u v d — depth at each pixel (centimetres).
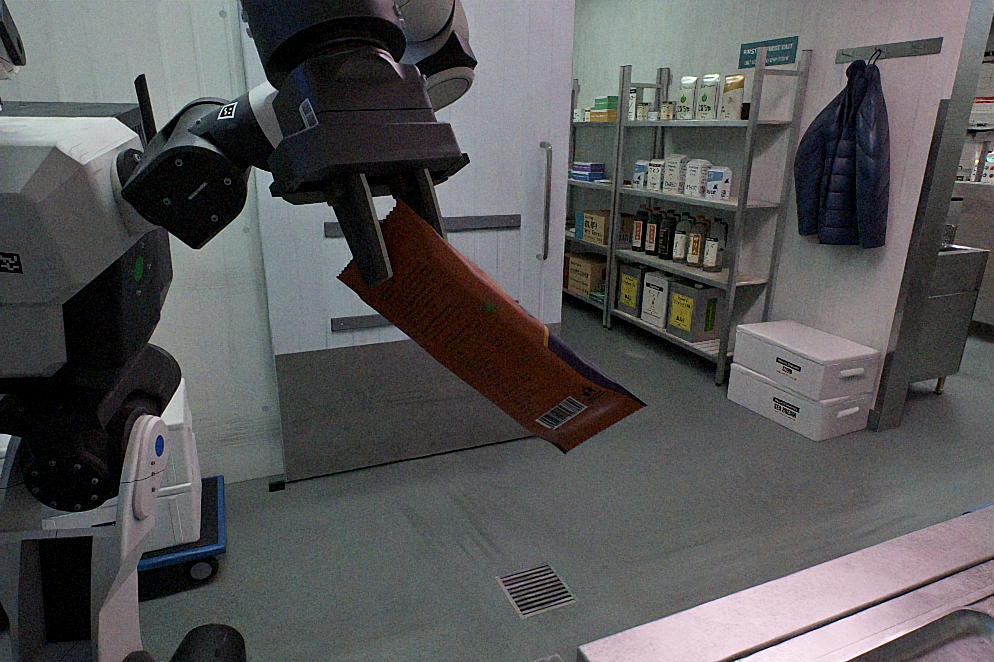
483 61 232.5
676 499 244.2
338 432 251.9
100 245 65.8
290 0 34.4
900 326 285.6
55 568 81.9
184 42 202.9
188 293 224.7
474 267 37.1
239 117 65.8
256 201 224.8
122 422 83.8
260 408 246.8
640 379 362.2
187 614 183.1
